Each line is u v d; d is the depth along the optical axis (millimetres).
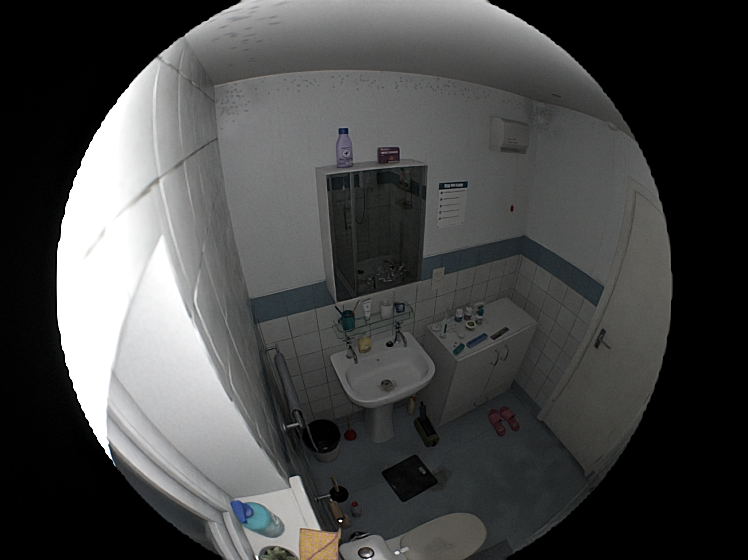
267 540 441
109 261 122
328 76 1013
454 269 1833
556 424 1884
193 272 348
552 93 885
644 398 964
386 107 1175
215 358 357
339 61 810
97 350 90
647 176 799
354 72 1038
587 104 751
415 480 1763
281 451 716
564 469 1579
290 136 1096
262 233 1262
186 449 393
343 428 2194
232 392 396
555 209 1635
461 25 344
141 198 185
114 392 253
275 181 1170
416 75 1131
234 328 615
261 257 1316
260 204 1194
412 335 1988
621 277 1241
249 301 1309
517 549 998
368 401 1480
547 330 1920
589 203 1359
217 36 301
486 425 2119
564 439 1781
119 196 139
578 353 1637
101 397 79
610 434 1275
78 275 82
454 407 2002
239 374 508
